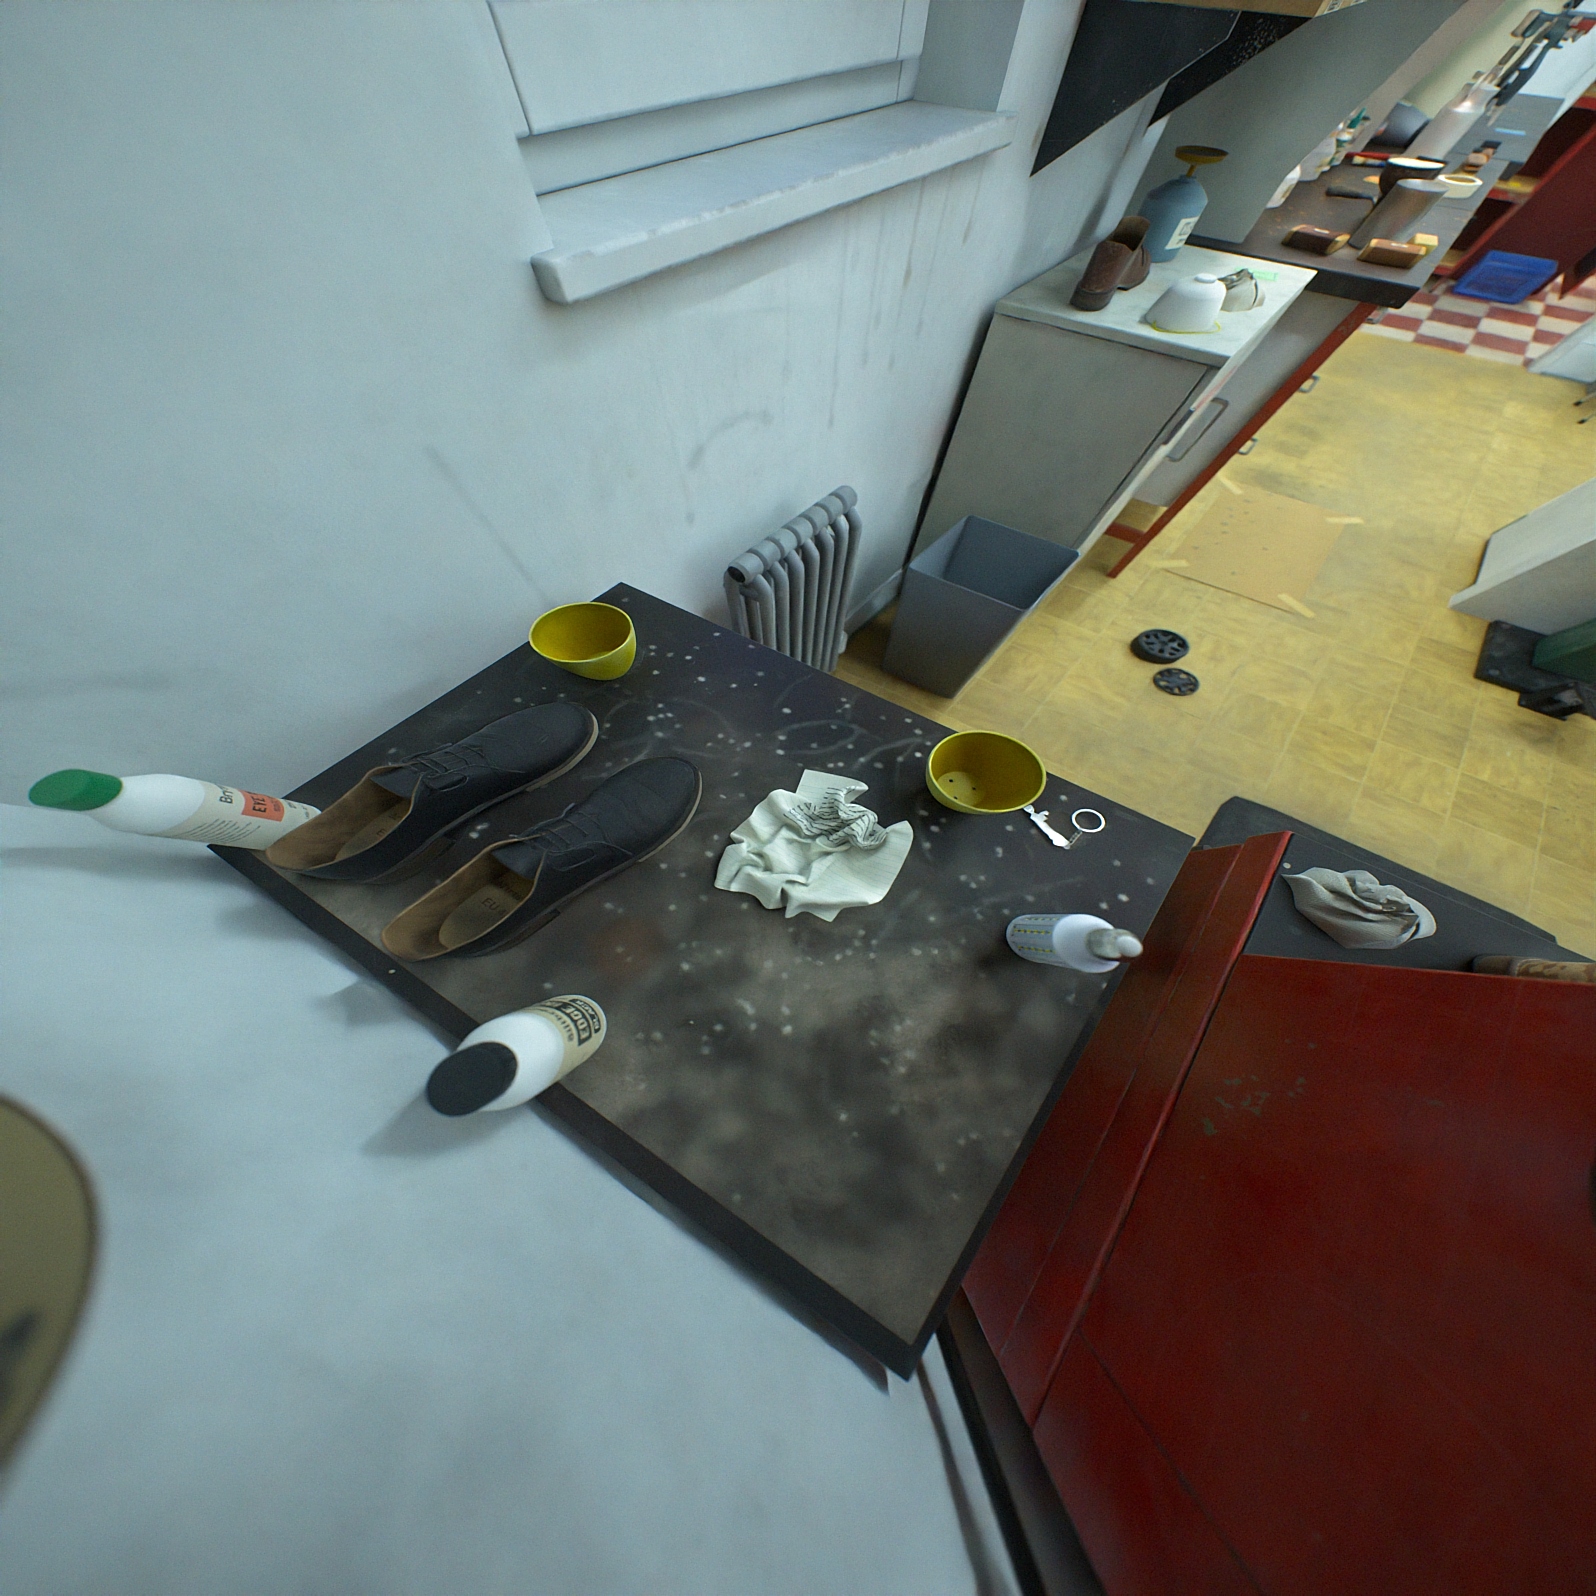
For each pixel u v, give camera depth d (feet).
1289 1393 0.696
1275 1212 0.859
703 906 1.334
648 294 1.479
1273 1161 0.917
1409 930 1.274
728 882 1.347
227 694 1.352
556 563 1.878
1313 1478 0.629
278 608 1.308
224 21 0.754
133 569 1.064
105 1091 0.694
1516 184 8.954
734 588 2.586
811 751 1.573
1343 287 3.238
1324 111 2.836
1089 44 2.061
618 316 1.457
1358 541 6.325
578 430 1.596
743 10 1.429
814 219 1.726
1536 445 7.510
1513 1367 0.572
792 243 1.724
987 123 1.942
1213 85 2.936
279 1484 0.458
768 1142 1.093
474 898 1.231
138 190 0.791
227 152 0.826
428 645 1.706
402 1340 0.610
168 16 0.722
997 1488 0.771
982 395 3.356
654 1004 1.219
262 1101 0.807
